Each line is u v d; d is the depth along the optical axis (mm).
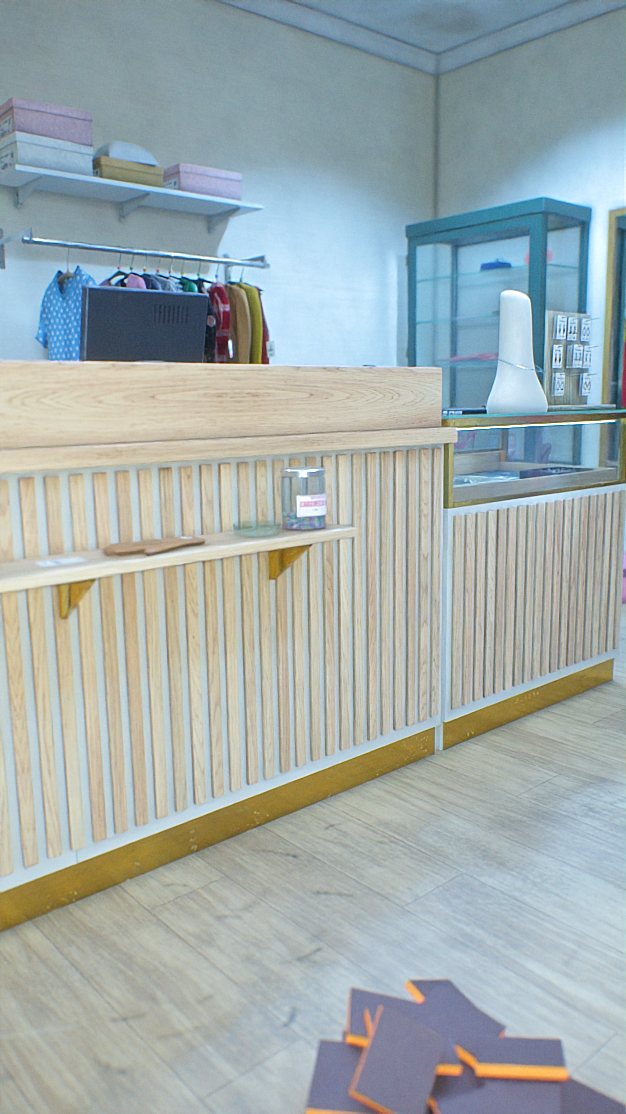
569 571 2786
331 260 4757
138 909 1735
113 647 1722
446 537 2375
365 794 2226
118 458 1653
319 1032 1390
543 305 4324
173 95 4012
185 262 4164
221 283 3913
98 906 1747
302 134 4523
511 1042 1246
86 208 3807
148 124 3949
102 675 1727
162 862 1895
